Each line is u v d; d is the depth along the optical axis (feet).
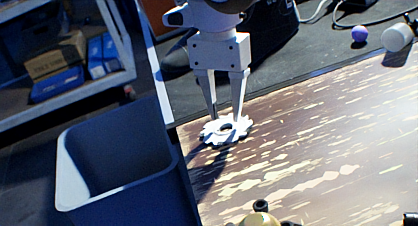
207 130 3.228
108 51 9.976
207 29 2.769
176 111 3.650
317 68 3.479
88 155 5.388
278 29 3.858
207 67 2.924
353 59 3.423
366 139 2.685
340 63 3.436
